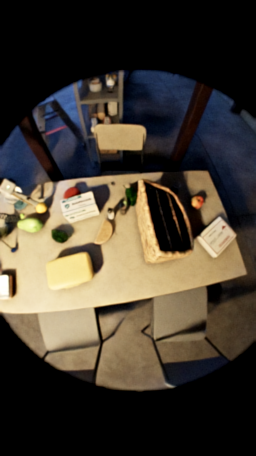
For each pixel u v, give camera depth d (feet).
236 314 4.432
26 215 2.512
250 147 7.859
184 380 1.609
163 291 2.271
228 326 4.276
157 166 6.388
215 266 2.490
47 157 3.513
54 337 2.594
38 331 3.754
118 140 3.413
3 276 1.949
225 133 8.028
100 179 2.929
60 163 6.013
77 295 2.134
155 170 6.291
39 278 2.159
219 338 4.124
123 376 3.545
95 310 2.956
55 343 2.558
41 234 2.415
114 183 2.898
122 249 2.454
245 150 7.643
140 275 2.329
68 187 2.799
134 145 3.564
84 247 2.408
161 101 8.677
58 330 2.648
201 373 1.728
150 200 2.372
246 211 5.988
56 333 2.624
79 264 2.072
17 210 2.529
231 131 8.232
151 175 3.082
